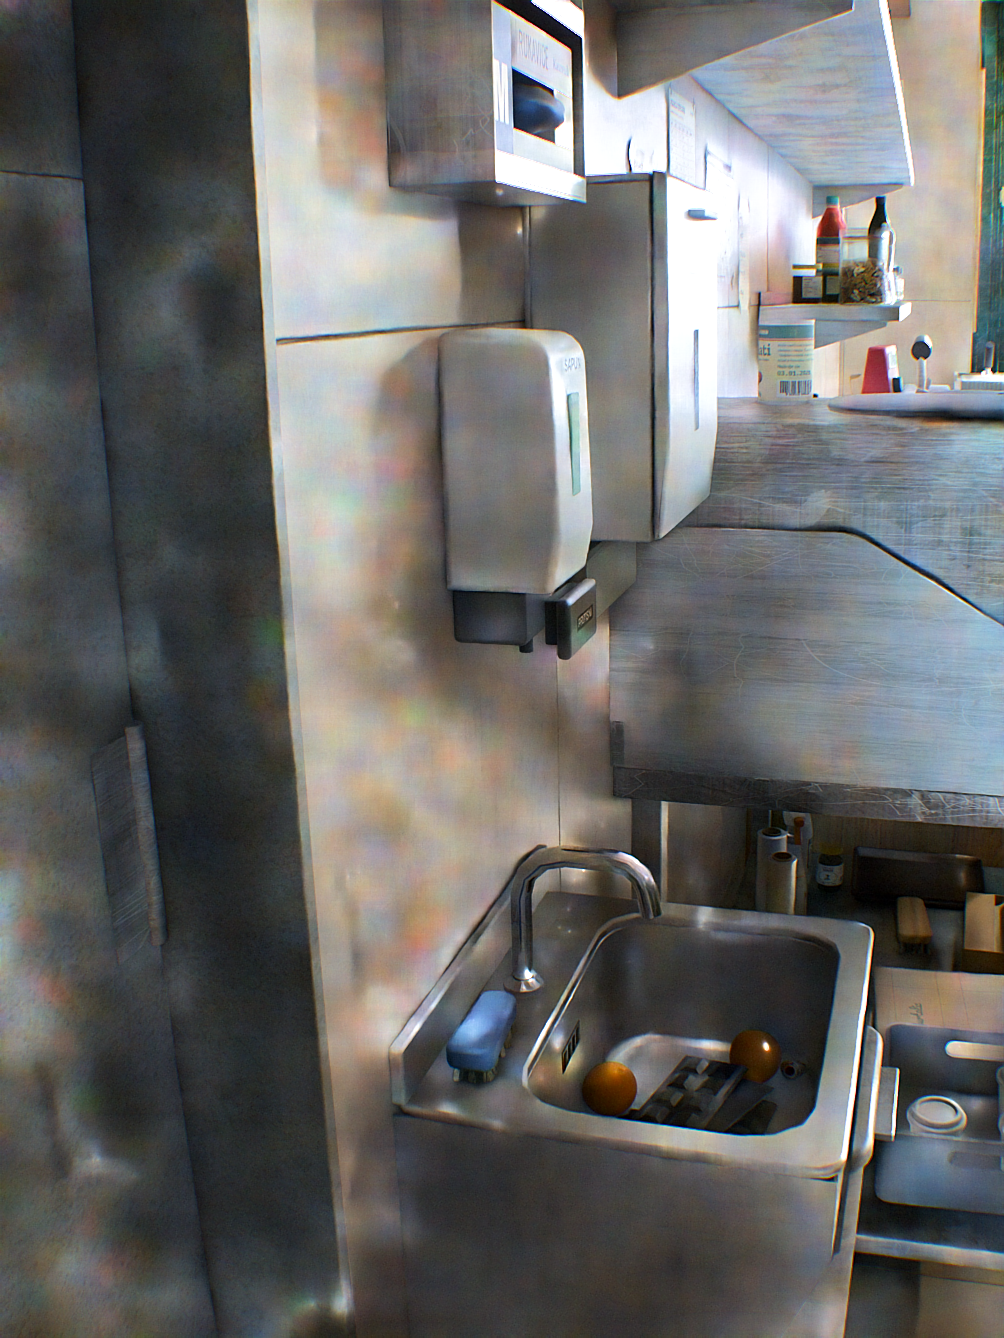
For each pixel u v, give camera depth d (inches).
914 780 60.24
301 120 29.79
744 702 61.63
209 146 27.75
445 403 39.18
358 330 33.72
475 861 45.64
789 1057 50.17
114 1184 32.13
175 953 34.14
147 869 32.84
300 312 30.52
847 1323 72.44
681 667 62.06
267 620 30.54
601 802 63.66
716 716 62.22
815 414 62.40
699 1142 36.74
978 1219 69.15
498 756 47.46
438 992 41.49
